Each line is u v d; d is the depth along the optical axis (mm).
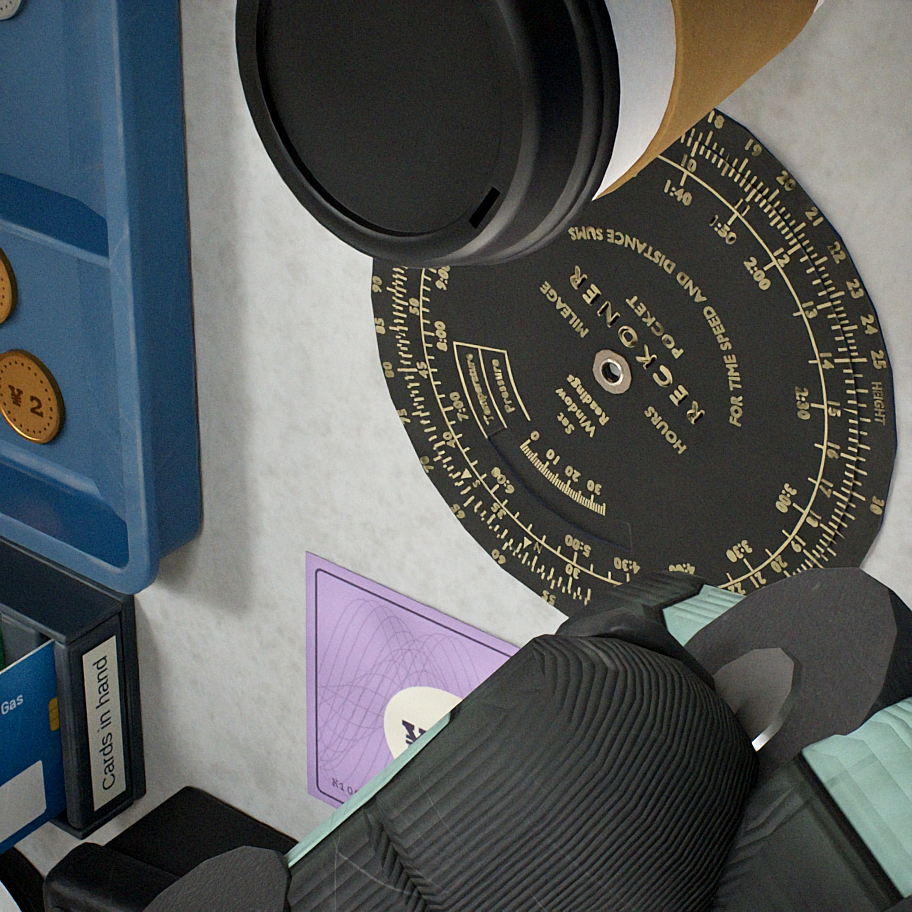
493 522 509
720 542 472
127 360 524
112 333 551
